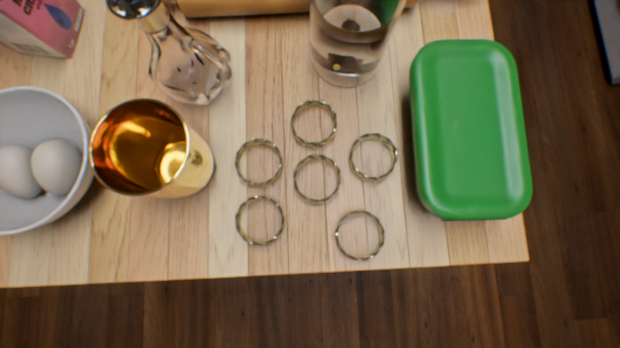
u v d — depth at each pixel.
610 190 1.269
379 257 0.341
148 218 0.348
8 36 0.339
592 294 1.202
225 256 0.341
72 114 0.330
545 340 1.175
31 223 0.310
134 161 0.315
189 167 0.270
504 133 0.298
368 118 0.367
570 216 1.252
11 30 0.325
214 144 0.362
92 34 0.386
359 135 0.365
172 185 0.263
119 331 1.183
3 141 0.337
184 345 1.175
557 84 1.346
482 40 0.309
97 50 0.382
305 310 1.195
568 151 1.296
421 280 1.212
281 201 0.351
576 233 1.241
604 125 1.315
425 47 0.308
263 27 0.387
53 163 0.311
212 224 0.347
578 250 1.230
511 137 0.295
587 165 1.286
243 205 0.336
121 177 0.285
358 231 0.345
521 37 1.383
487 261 0.340
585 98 1.335
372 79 0.375
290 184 0.354
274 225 0.347
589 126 1.314
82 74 0.377
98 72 0.377
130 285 1.211
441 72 0.308
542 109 1.327
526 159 0.289
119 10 0.234
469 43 0.309
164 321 1.189
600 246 1.232
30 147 0.350
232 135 0.364
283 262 0.340
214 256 0.341
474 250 0.342
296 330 1.183
